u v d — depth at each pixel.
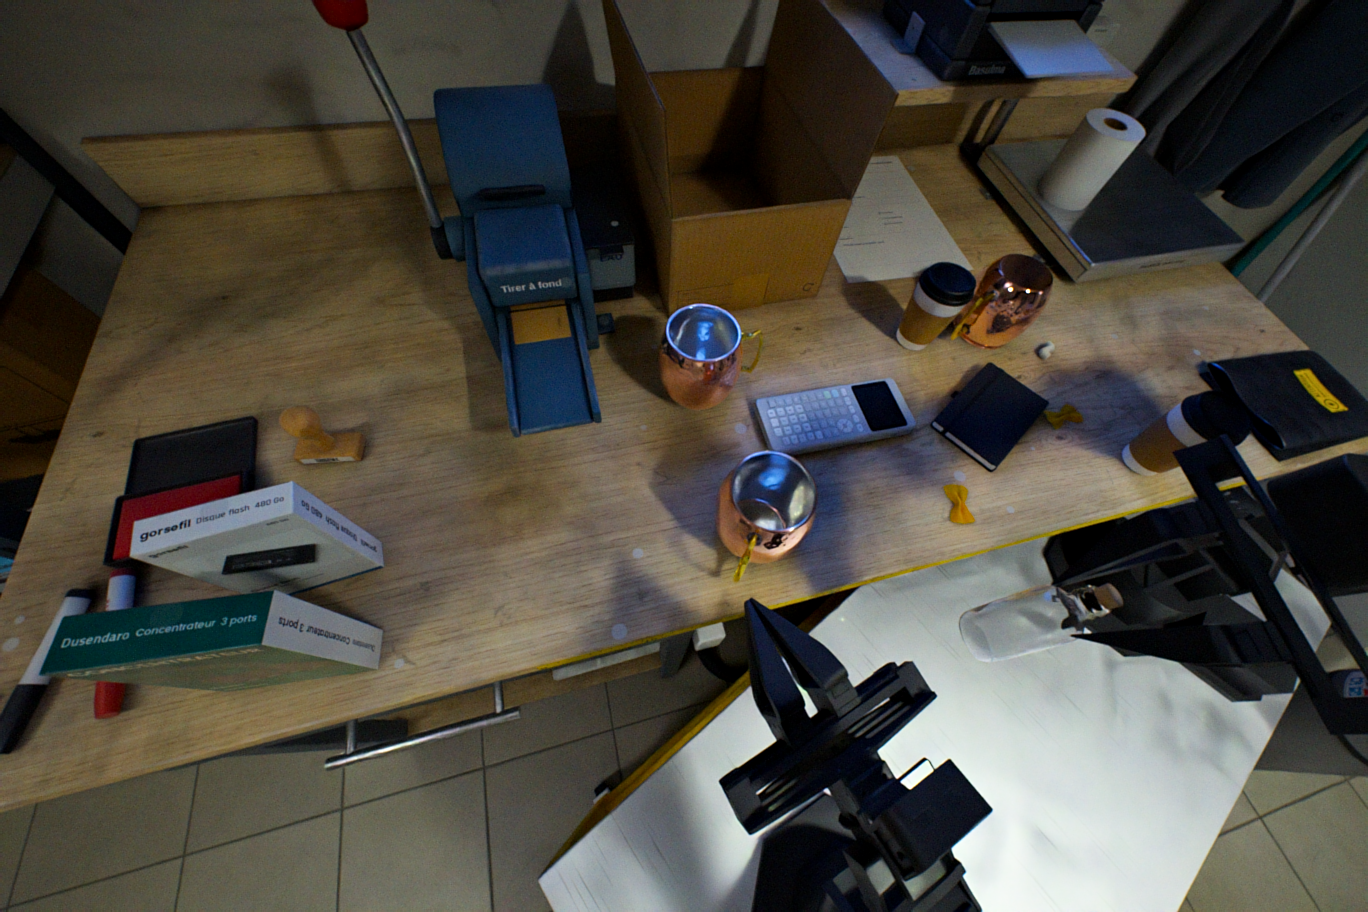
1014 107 0.833
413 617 0.465
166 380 0.562
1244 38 0.804
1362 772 1.019
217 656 0.318
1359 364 1.333
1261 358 0.695
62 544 0.471
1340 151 1.273
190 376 0.567
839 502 0.558
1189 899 1.138
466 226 0.546
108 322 0.592
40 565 0.460
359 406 0.566
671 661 0.993
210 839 1.050
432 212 0.538
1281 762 1.136
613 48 0.610
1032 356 0.688
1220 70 0.843
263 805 1.084
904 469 0.585
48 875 1.004
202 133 0.638
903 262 0.758
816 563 0.522
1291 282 1.428
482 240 0.516
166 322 0.599
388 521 0.506
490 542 0.504
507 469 0.544
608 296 0.663
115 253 0.745
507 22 0.632
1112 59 0.650
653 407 0.598
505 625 0.468
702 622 0.486
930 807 0.226
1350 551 0.183
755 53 0.735
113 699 0.406
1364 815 1.249
